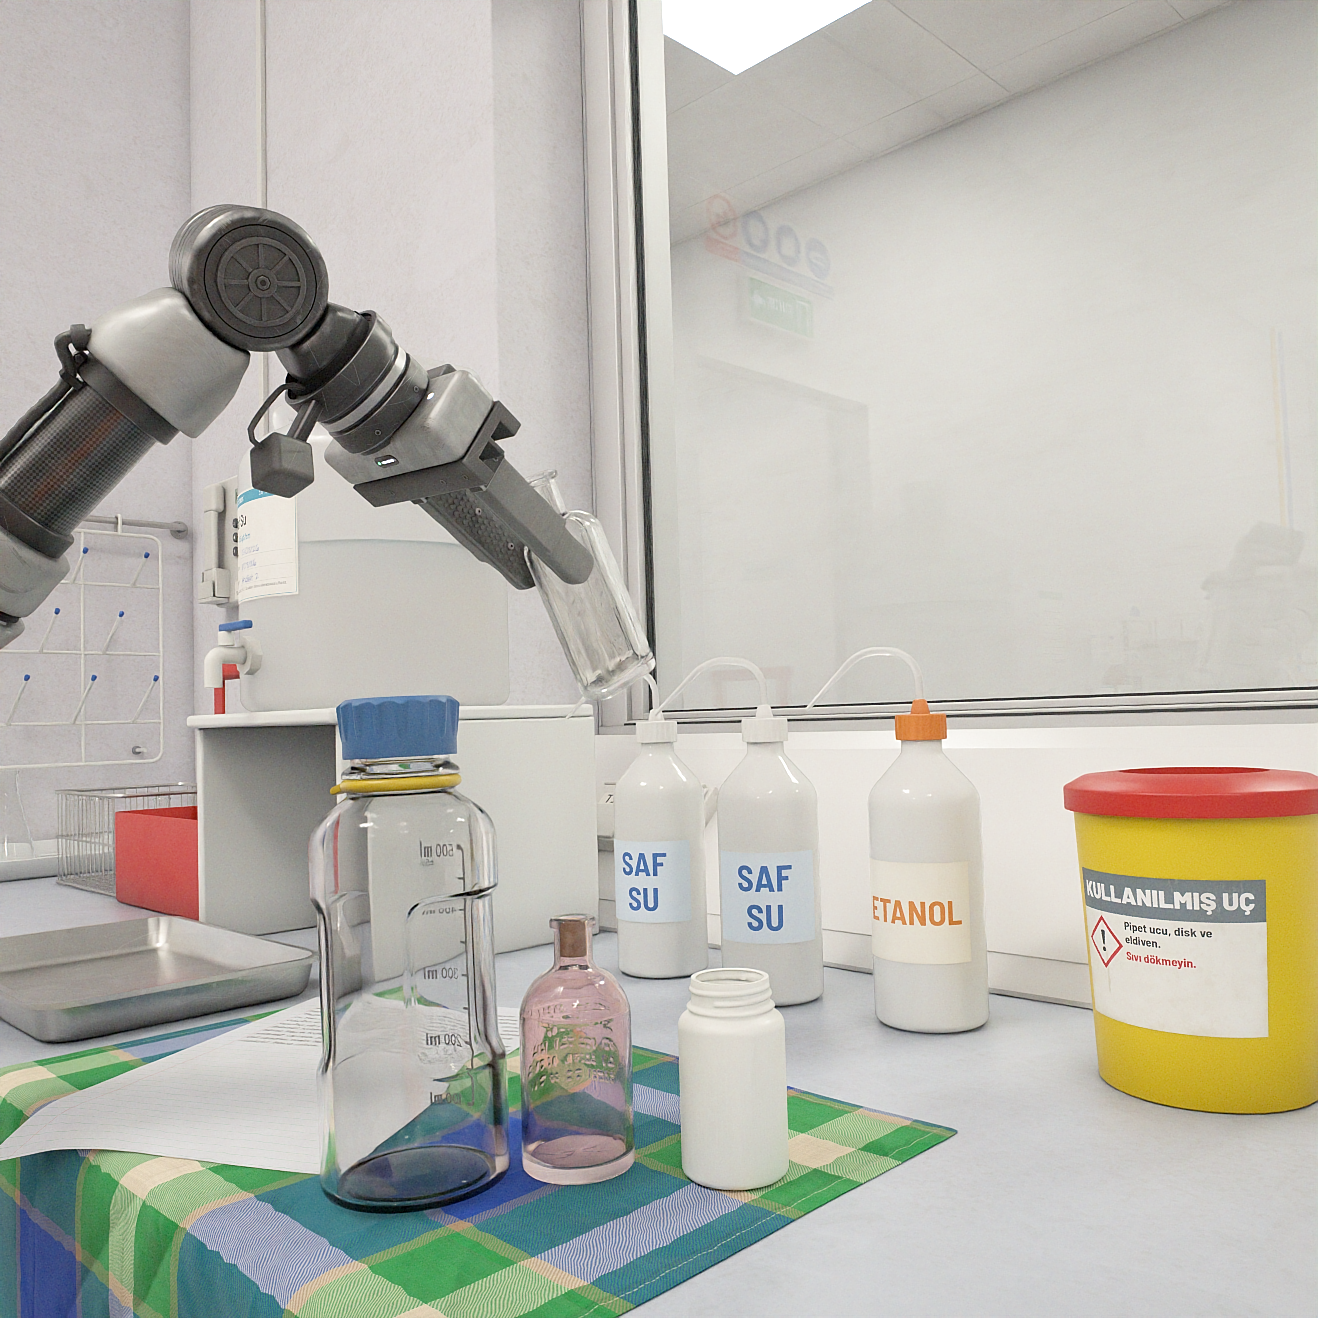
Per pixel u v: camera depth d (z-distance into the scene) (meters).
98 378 0.555
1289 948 0.561
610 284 1.563
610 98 1.571
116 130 2.073
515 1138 0.557
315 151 1.819
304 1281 0.419
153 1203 0.502
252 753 1.135
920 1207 0.468
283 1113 0.601
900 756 0.756
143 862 1.318
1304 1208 0.454
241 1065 0.689
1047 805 0.925
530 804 1.041
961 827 0.724
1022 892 0.869
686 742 1.293
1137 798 0.575
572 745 1.081
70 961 1.018
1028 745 0.995
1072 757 0.953
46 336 1.971
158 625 2.081
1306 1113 0.559
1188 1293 0.392
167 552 2.100
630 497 1.542
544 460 1.517
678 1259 0.427
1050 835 0.899
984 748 1.019
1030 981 0.805
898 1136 0.545
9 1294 0.632
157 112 2.129
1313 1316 0.374
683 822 0.901
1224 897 0.560
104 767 2.001
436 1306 0.397
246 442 1.978
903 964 0.724
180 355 0.554
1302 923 0.565
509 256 1.493
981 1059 0.664
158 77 2.133
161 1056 0.715
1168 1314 0.379
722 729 1.400
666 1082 0.637
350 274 1.735
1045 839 0.898
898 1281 0.407
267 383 1.920
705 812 1.147
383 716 0.493
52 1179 0.583
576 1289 0.406
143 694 2.056
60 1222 0.573
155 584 2.081
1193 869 0.565
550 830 1.056
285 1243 0.448
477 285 1.503
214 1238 0.462
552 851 1.057
